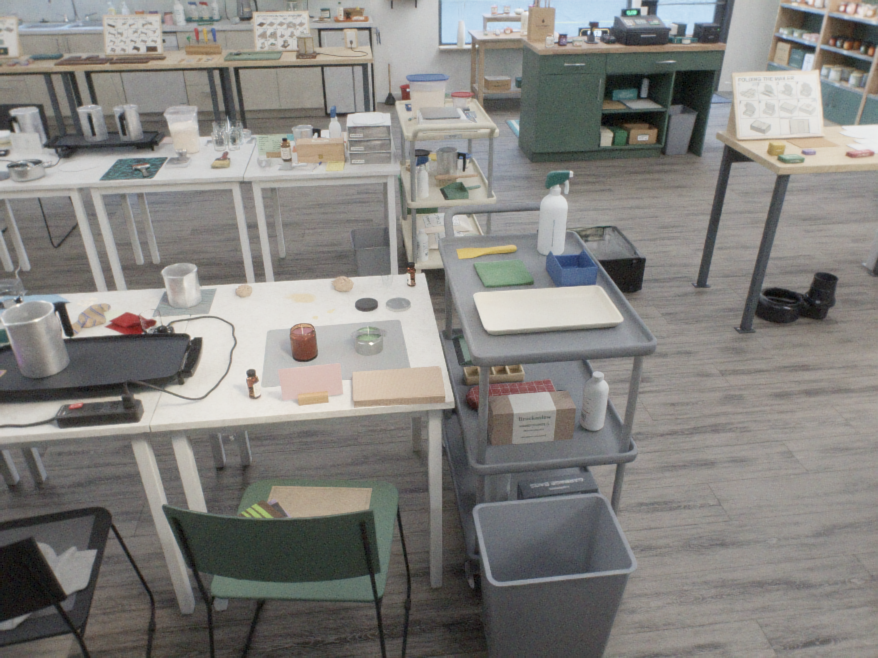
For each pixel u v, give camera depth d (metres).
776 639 2.013
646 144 5.988
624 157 6.028
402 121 3.621
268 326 2.105
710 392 3.061
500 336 1.798
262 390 1.819
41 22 7.006
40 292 3.913
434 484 1.950
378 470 2.638
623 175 5.641
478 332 1.816
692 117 5.950
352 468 2.648
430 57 7.760
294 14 5.742
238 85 5.926
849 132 3.504
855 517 2.421
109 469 2.649
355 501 1.869
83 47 6.733
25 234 4.637
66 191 3.310
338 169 3.399
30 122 3.662
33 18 7.090
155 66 5.289
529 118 5.919
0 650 1.994
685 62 5.617
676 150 6.101
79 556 1.709
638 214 4.899
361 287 2.325
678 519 2.416
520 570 1.978
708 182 5.483
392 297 2.263
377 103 7.880
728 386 3.099
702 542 2.327
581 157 5.980
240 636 2.030
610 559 1.834
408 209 4.491
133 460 2.693
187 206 5.076
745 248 4.388
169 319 2.145
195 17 7.029
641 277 3.833
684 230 4.645
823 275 3.586
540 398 1.968
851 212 4.913
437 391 1.773
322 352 1.975
